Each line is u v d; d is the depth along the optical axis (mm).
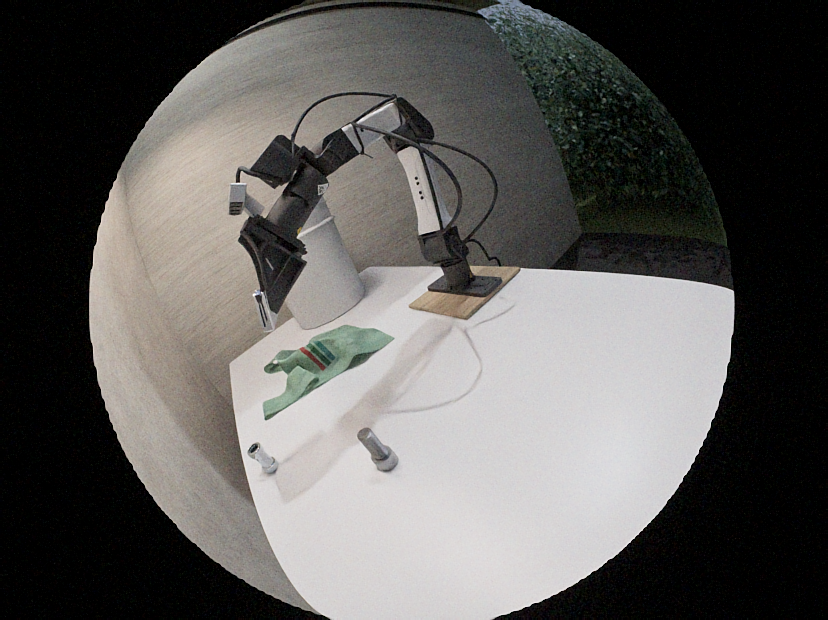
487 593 151
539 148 2194
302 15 935
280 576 361
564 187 2453
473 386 427
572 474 236
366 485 336
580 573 117
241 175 1080
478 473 294
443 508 269
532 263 2223
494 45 1828
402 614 145
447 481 301
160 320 834
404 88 1448
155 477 266
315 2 949
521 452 293
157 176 828
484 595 150
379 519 282
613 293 448
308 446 446
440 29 1508
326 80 1195
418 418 415
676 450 169
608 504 180
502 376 417
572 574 124
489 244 1930
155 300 867
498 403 376
